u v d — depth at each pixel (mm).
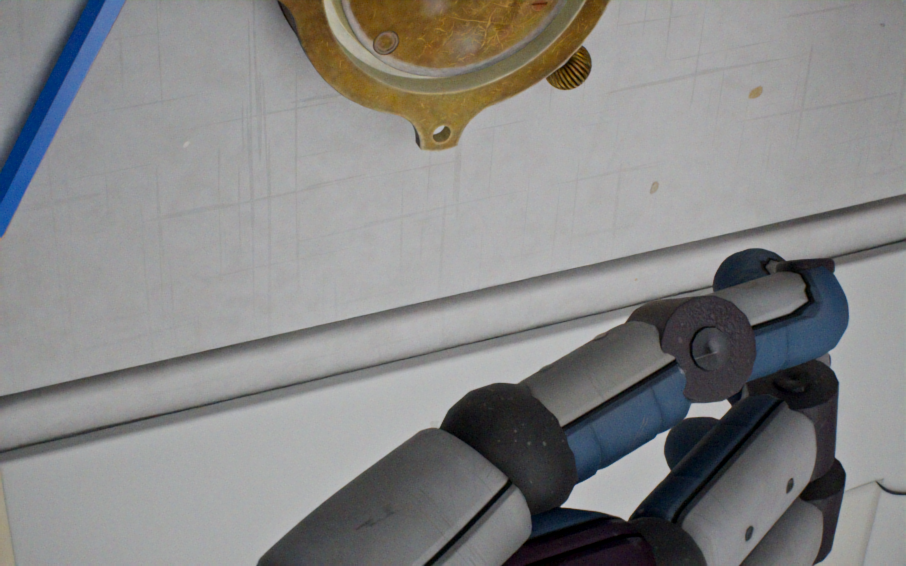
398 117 428
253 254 435
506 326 484
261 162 420
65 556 462
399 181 440
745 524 234
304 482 480
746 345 236
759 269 278
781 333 238
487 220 459
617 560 220
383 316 468
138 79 393
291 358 460
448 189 447
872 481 586
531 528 223
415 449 224
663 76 453
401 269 457
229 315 443
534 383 230
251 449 465
